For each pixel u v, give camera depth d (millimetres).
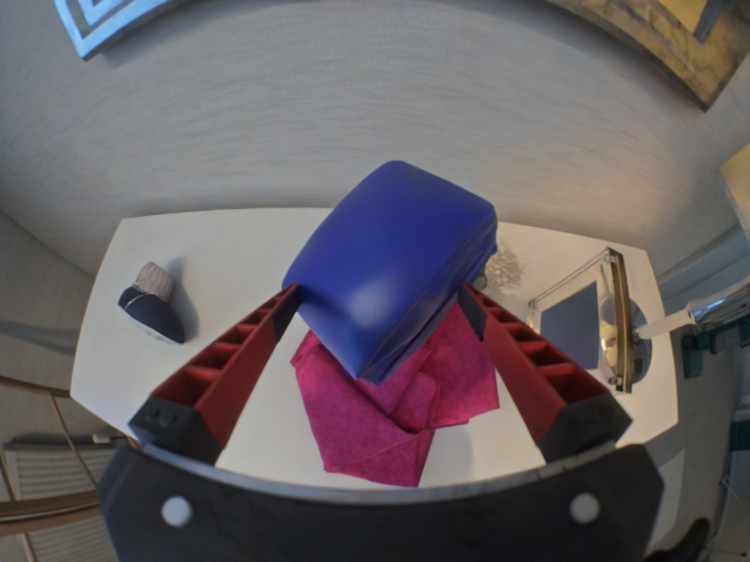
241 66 154
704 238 265
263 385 224
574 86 146
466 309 128
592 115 166
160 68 130
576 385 63
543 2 88
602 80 129
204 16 100
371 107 205
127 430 181
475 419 218
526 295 273
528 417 64
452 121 213
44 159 150
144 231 295
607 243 316
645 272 299
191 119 195
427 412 196
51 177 189
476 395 221
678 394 874
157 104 165
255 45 138
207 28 111
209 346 77
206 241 288
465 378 229
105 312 238
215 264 275
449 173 278
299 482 188
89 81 100
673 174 182
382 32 137
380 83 182
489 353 99
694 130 113
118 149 201
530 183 273
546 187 274
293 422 212
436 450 206
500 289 274
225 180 290
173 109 177
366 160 268
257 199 329
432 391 198
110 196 279
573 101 161
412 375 201
